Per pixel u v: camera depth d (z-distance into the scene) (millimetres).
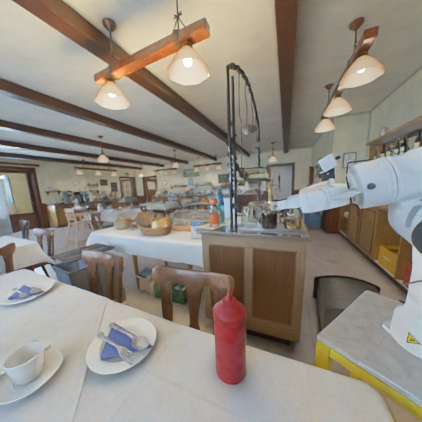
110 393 401
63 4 1237
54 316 673
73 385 420
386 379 394
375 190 293
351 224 3234
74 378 437
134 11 1357
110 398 391
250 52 1858
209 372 443
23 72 1943
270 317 1281
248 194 8203
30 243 1793
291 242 1121
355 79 1540
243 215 1975
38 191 6531
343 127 3745
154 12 1375
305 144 6384
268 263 1216
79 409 371
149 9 1349
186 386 412
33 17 1343
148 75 2059
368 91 2736
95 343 522
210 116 3552
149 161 8594
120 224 2188
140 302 1935
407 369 410
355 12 1430
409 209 294
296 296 1167
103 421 349
